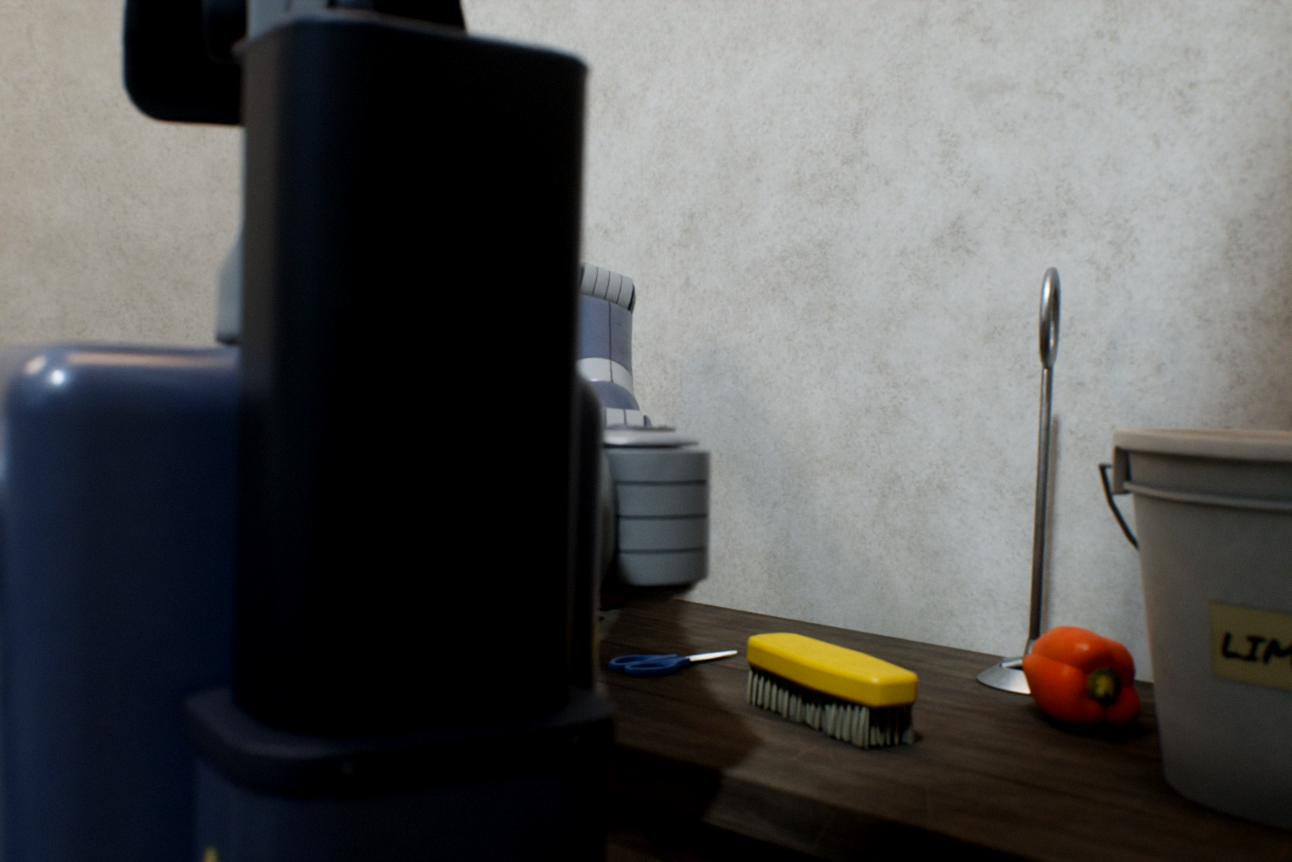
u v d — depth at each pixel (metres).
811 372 1.478
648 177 1.634
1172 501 0.851
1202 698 0.849
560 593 0.562
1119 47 1.243
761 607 1.528
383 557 0.517
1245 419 1.173
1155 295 1.224
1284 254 1.150
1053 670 1.038
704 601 1.584
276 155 0.510
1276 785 0.817
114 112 1.649
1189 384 1.205
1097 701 1.027
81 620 0.561
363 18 0.500
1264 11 1.158
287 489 0.510
